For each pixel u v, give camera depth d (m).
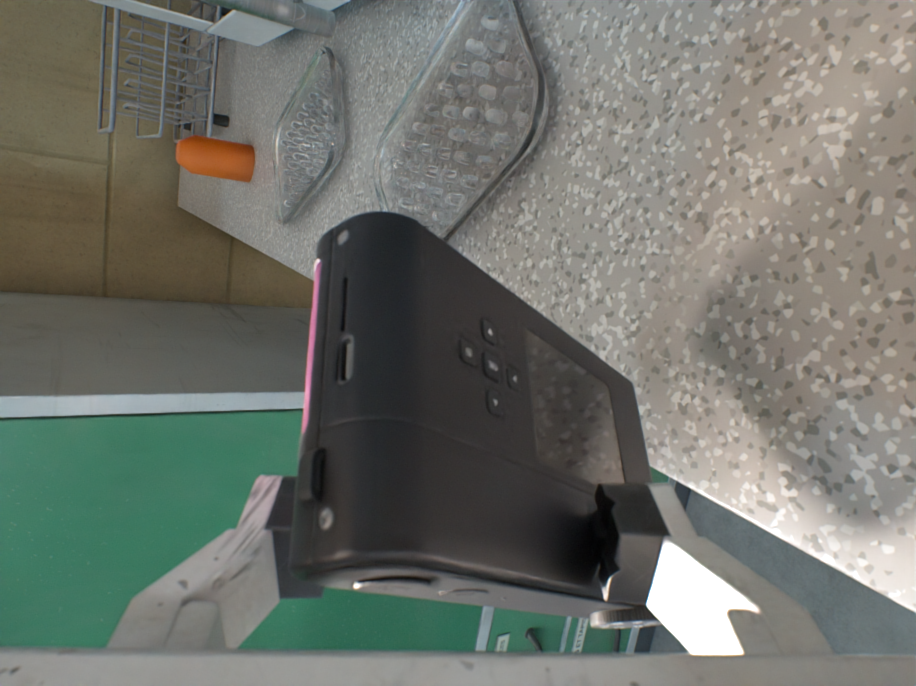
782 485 0.170
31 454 0.620
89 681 0.077
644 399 0.210
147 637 0.091
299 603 0.823
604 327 0.227
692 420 0.194
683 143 0.200
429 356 0.109
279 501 0.120
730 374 0.184
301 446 0.104
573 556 0.125
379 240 0.115
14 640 0.656
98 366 0.719
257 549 0.111
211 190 0.829
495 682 0.079
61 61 0.955
